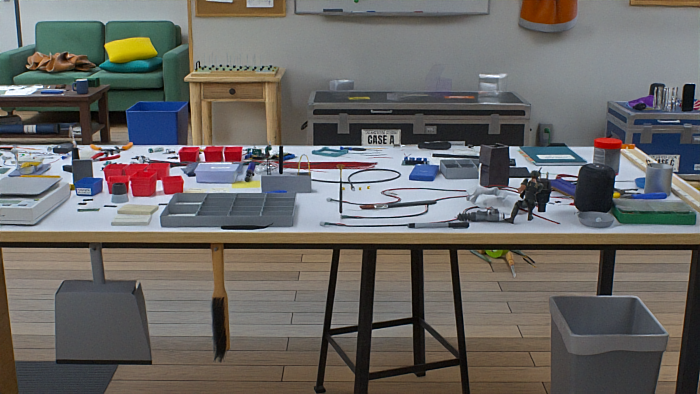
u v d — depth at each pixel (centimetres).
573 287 367.4
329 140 457.2
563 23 482.8
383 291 363.0
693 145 454.1
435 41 497.4
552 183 227.2
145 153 270.3
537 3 486.0
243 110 508.7
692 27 494.1
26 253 407.6
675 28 494.4
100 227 197.0
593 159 245.3
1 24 765.0
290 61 501.0
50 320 332.9
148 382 285.0
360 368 243.2
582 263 396.0
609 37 496.0
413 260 276.0
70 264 393.4
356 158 264.0
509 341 316.0
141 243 202.6
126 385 282.9
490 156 226.4
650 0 489.1
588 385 239.5
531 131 511.0
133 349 205.6
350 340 316.9
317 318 336.0
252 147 278.7
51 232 194.1
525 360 301.1
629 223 200.2
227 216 196.8
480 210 201.6
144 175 226.9
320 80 503.8
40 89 620.6
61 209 210.8
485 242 194.1
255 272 384.4
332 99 465.2
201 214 200.8
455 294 248.7
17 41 769.0
